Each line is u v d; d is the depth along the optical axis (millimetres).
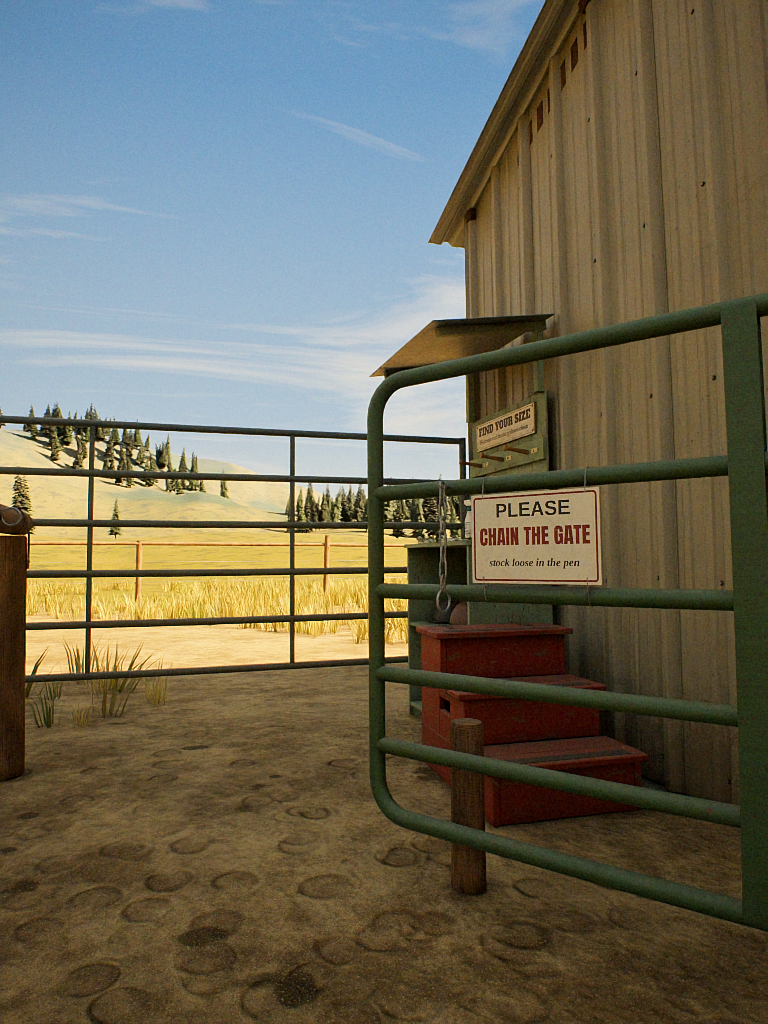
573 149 3018
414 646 3656
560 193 3093
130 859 1868
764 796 1154
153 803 2306
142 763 2765
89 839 2002
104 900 1638
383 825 2110
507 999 1257
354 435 3743
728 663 2118
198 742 3087
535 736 2400
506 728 2376
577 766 2149
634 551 2602
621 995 1262
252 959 1393
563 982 1306
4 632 2575
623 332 1351
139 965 1370
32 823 2122
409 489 1664
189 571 3428
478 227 3948
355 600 12717
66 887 1702
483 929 1504
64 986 1297
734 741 2087
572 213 3020
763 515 1179
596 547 1360
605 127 2799
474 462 3796
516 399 3498
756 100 2065
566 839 1987
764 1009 1209
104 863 1842
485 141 3557
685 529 2342
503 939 1462
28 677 3169
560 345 1434
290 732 3263
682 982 1297
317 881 1740
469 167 3708
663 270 2464
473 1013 1219
